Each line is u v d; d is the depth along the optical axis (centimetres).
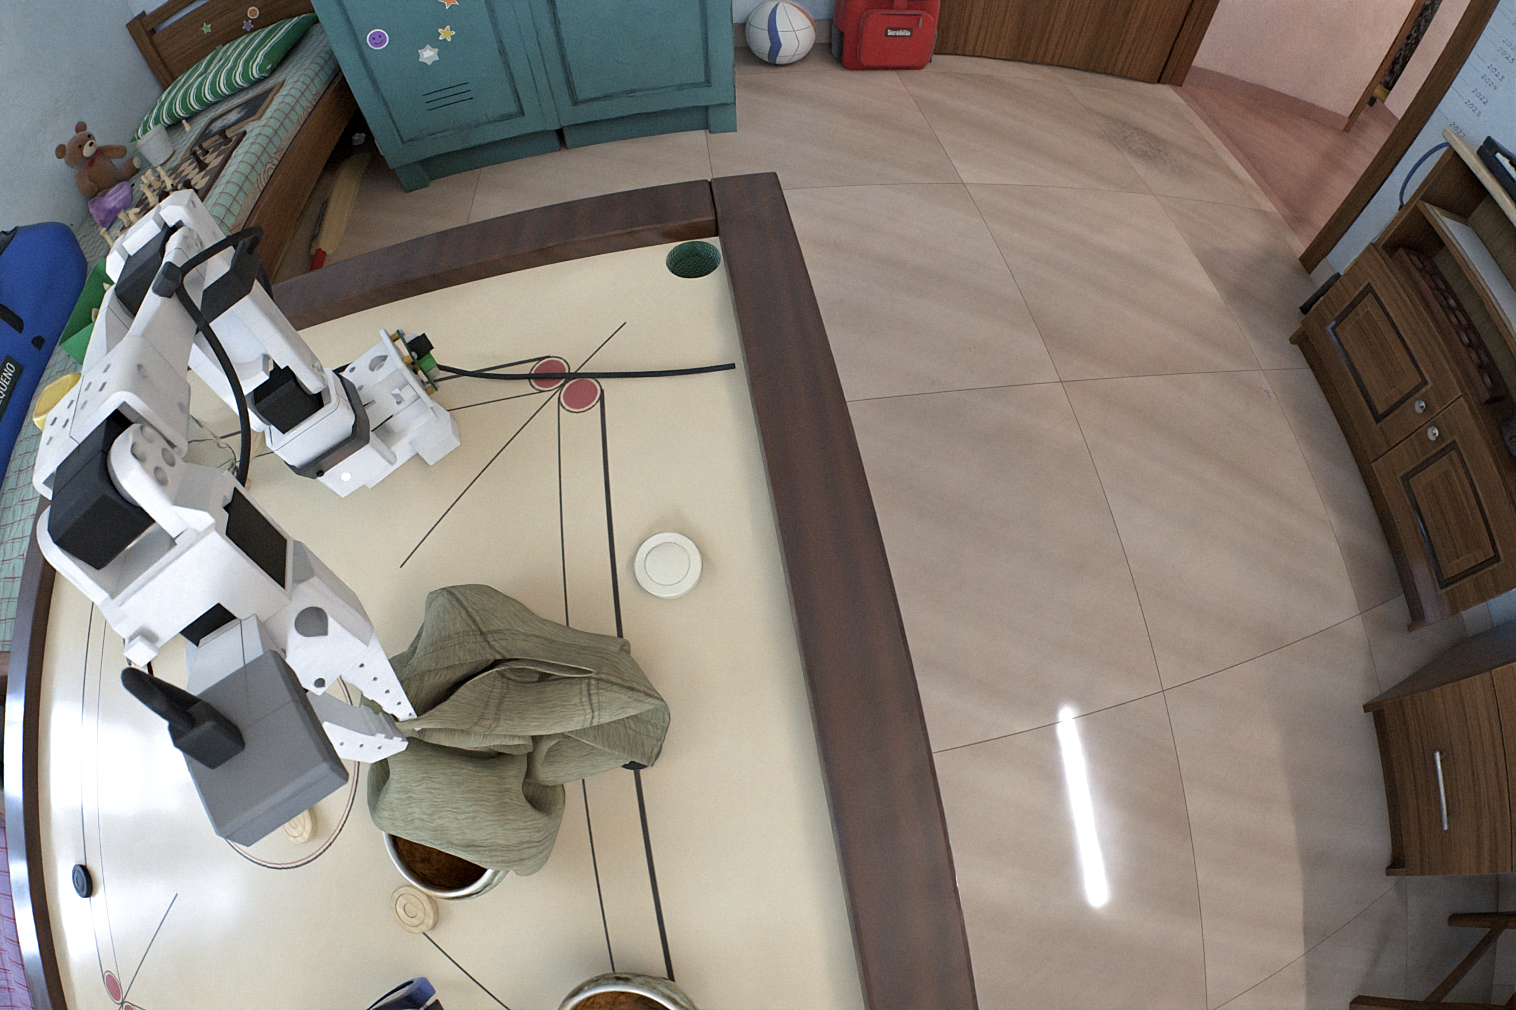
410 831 25.6
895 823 29.6
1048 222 129.4
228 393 25.1
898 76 156.6
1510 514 57.8
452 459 40.9
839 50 152.2
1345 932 63.3
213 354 23.7
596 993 23.1
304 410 29.1
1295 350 116.2
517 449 41.1
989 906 74.4
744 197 48.4
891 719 31.9
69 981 20.2
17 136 58.2
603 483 40.0
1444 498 74.9
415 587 37.1
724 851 30.9
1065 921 72.5
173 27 93.2
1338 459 103.7
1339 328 98.7
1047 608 92.6
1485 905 55.2
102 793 29.0
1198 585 93.3
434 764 27.3
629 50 114.3
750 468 40.3
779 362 41.2
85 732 30.9
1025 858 77.1
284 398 27.5
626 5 103.7
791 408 39.8
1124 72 164.1
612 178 135.3
